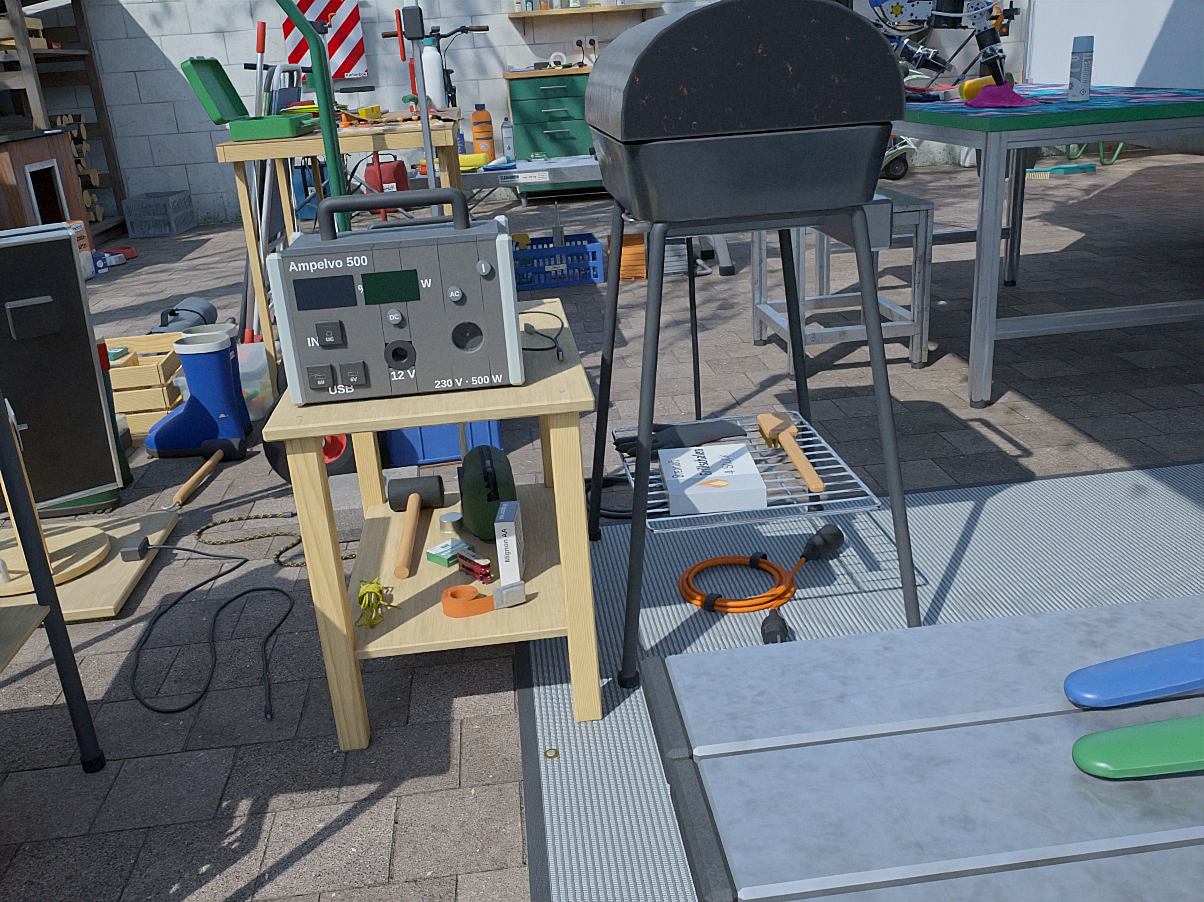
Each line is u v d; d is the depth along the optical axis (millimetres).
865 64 1385
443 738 1546
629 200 1487
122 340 3252
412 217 6552
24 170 5220
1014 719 335
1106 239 4725
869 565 1959
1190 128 2548
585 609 1491
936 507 2178
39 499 2148
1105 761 298
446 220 1764
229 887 1290
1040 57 3692
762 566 1957
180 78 6945
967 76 7503
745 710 344
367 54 7021
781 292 4149
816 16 1358
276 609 1954
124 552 2101
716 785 310
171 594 2039
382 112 3844
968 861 276
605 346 1969
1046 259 4407
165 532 2250
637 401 2976
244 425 2905
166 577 2111
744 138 1401
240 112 3000
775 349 3386
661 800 1384
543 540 1785
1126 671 334
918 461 2425
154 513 2430
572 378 1452
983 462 2394
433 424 1352
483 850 1322
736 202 1444
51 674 1788
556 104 6769
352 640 1487
